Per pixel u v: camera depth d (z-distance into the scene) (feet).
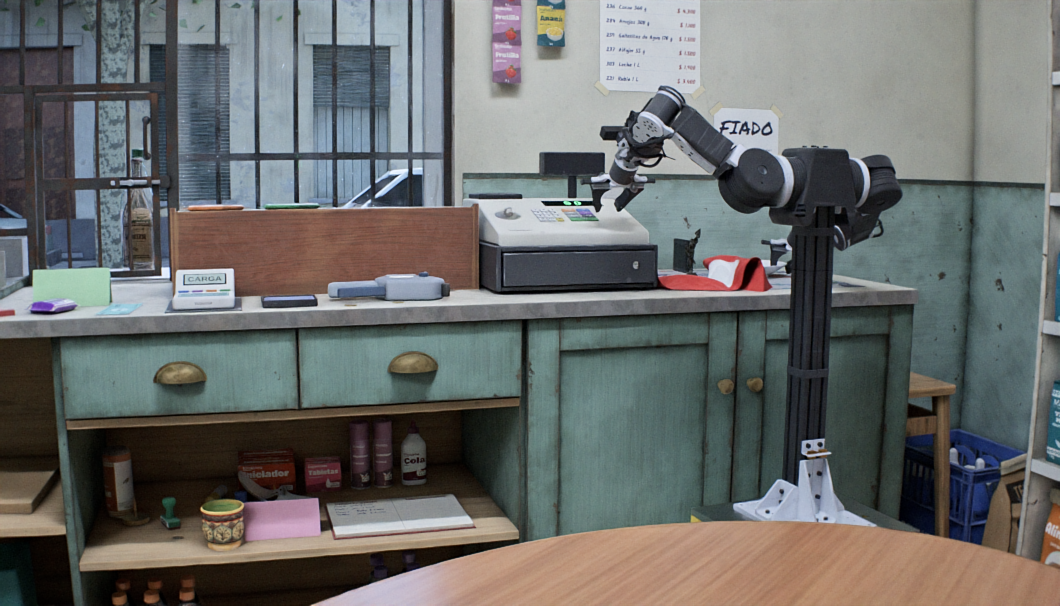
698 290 7.361
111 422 6.125
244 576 8.292
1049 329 7.562
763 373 7.248
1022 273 9.233
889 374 7.562
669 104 6.118
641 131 6.313
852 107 9.371
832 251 6.365
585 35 8.572
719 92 8.975
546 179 8.637
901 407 7.634
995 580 3.401
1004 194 9.431
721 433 7.216
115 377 6.037
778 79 9.120
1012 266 9.368
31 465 7.145
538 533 6.926
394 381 6.519
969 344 10.038
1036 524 7.887
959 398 10.156
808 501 6.399
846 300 7.323
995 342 9.646
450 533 6.902
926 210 9.746
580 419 6.931
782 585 3.456
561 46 8.412
